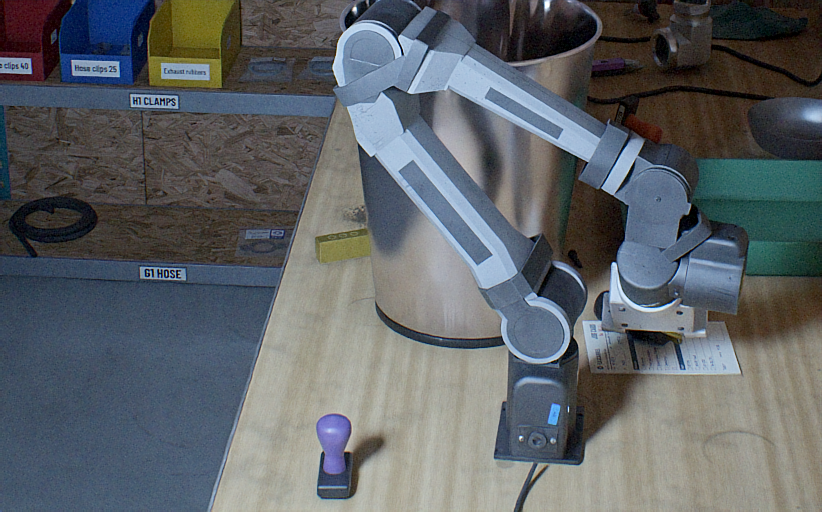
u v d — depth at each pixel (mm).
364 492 1481
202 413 3255
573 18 1777
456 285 1693
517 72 1489
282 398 1624
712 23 2475
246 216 3833
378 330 1754
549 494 1485
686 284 1469
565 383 1515
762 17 2685
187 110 3488
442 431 1577
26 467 3059
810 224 2008
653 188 1451
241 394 3326
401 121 1491
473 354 1713
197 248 3675
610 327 1629
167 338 3524
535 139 1645
